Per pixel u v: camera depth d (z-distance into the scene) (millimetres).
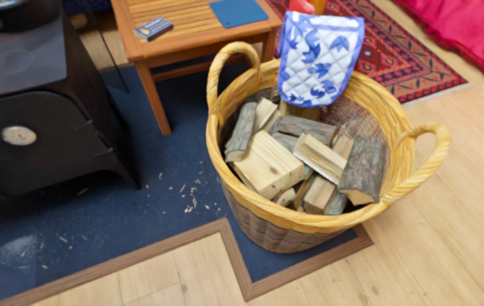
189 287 906
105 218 1016
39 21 696
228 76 1451
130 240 975
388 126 710
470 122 1327
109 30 1666
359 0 1909
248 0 1032
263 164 618
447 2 1484
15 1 615
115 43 1599
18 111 610
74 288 897
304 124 747
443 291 917
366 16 1805
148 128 1250
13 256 937
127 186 1089
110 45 1587
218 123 678
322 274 937
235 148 616
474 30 1428
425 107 1375
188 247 976
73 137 729
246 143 627
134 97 1353
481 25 1394
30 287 887
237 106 769
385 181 650
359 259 967
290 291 906
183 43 888
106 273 914
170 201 1059
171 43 886
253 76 742
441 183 1140
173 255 960
